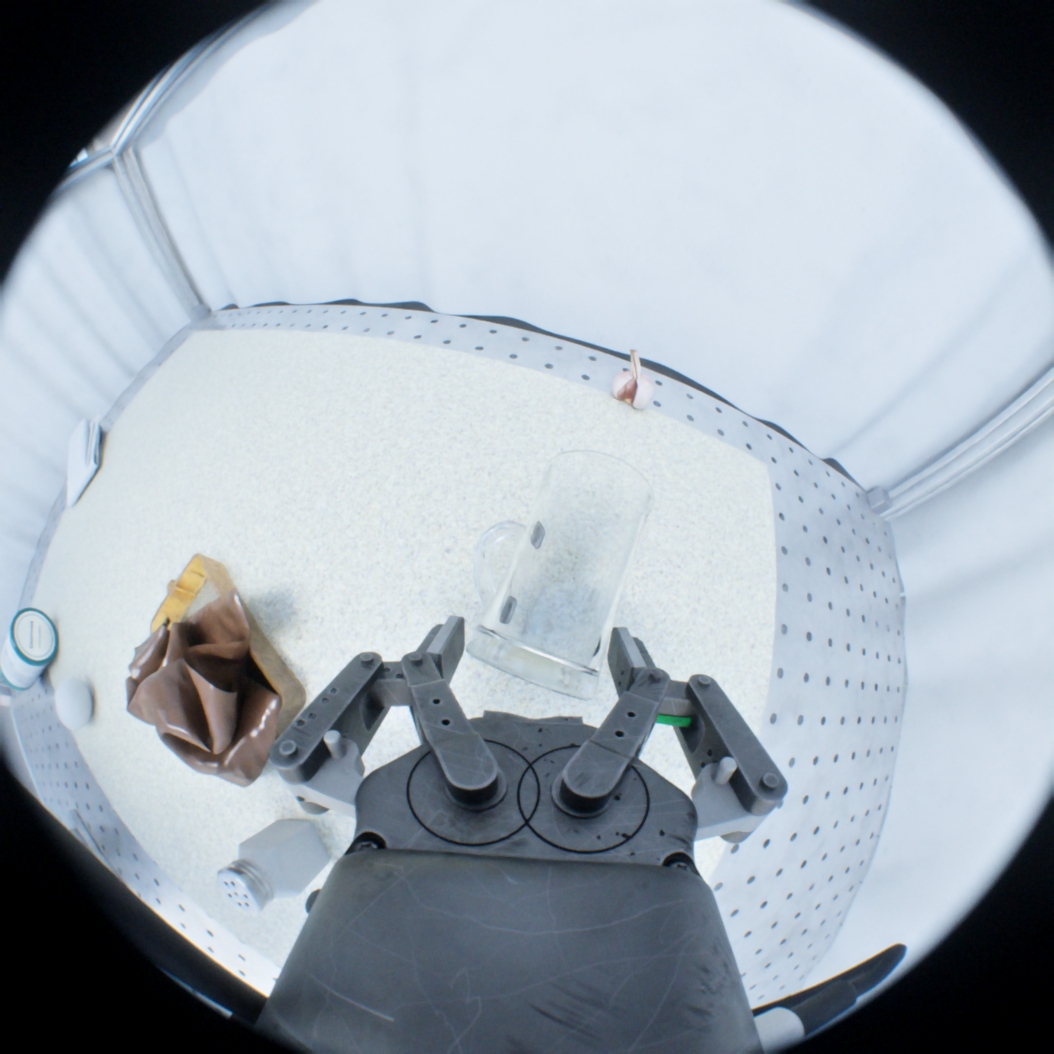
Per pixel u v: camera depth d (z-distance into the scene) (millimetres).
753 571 282
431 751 62
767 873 131
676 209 208
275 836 100
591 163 184
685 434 351
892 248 102
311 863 101
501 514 276
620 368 391
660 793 51
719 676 233
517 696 214
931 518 265
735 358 343
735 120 91
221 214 207
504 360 369
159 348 361
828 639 262
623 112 121
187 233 214
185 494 235
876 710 214
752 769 51
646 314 345
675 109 103
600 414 344
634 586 262
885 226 88
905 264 105
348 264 354
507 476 293
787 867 130
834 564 303
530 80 103
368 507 263
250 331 381
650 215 223
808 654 247
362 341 368
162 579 188
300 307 417
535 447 312
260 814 123
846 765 184
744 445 364
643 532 285
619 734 68
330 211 260
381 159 195
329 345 361
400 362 351
